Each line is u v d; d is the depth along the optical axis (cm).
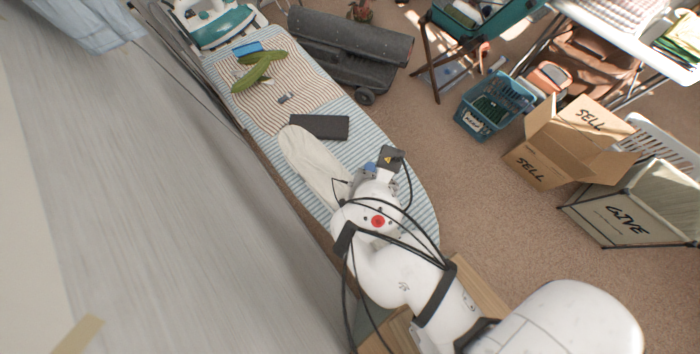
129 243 24.3
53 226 19.0
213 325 26.9
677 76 102.3
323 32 150.2
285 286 54.1
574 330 18.7
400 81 191.1
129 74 56.7
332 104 75.6
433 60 186.1
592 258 140.6
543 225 147.9
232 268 38.9
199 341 23.9
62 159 23.9
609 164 127.1
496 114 164.4
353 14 210.5
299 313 50.8
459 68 192.7
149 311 21.3
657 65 105.0
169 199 36.1
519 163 154.7
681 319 128.8
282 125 72.5
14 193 17.9
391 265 29.4
